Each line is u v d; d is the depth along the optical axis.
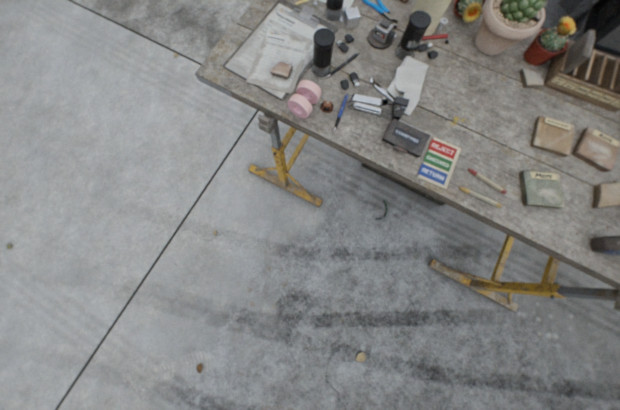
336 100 0.816
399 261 1.458
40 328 1.382
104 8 1.898
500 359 1.338
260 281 1.436
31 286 1.434
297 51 0.855
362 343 1.359
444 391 1.305
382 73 0.840
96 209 1.537
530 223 0.721
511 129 0.790
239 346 1.358
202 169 1.595
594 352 1.345
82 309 1.404
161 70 1.768
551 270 0.994
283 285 1.430
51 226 1.514
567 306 1.398
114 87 1.737
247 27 0.888
